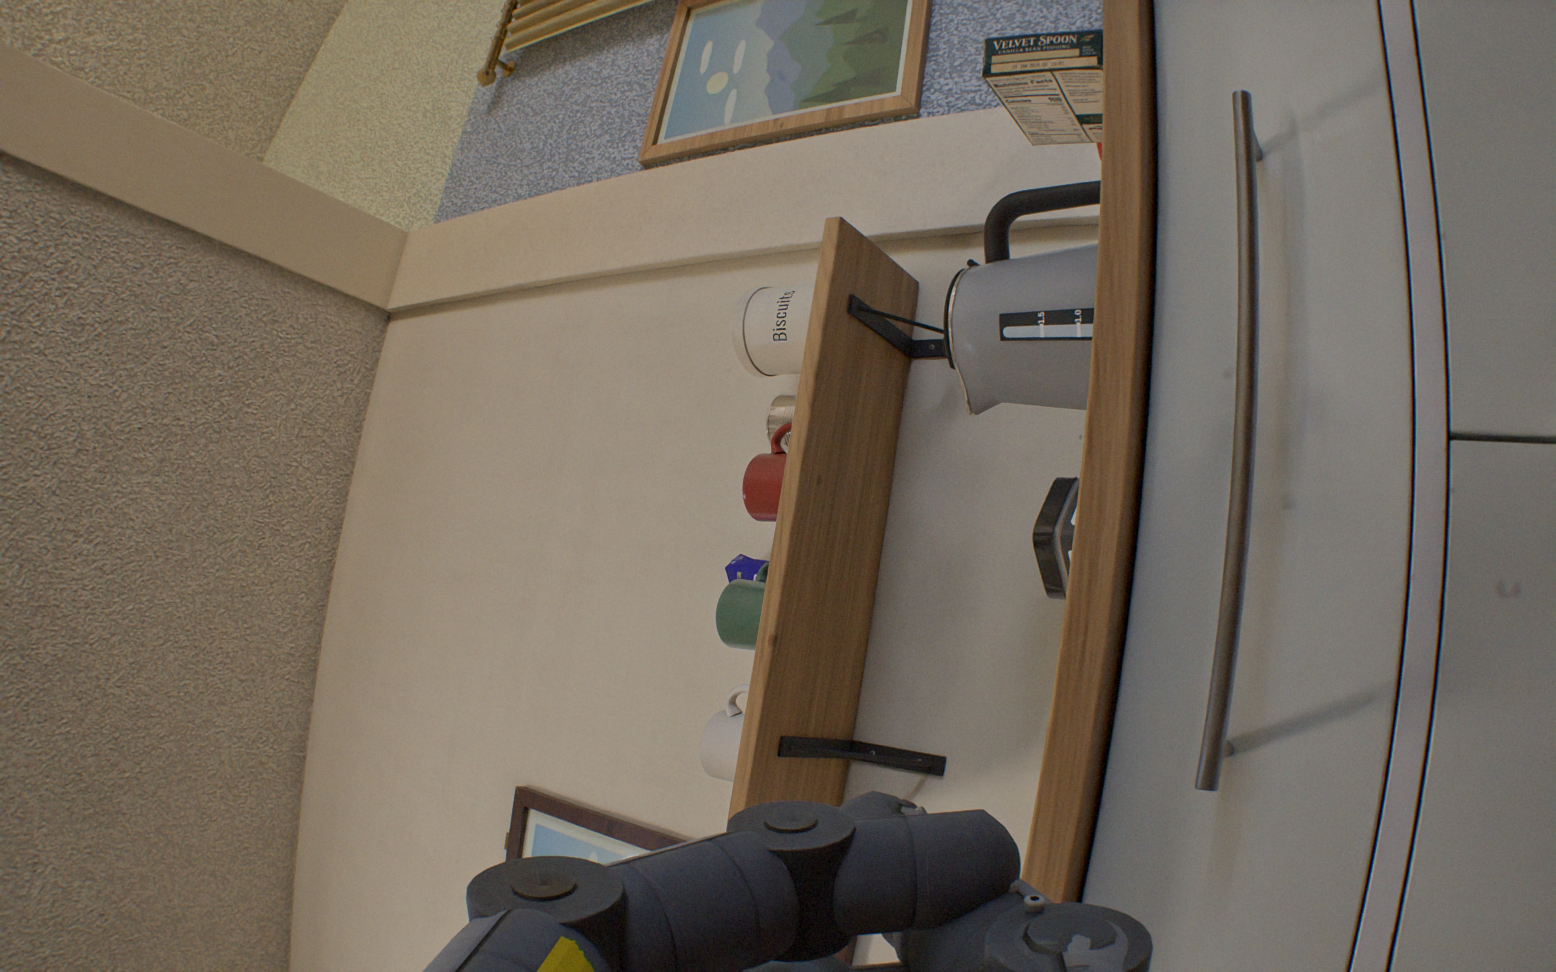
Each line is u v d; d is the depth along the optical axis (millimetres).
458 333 1791
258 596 1731
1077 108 654
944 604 1140
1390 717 433
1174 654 509
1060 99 649
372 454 1874
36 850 1331
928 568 1161
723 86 1531
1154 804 496
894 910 119
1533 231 428
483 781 1503
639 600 1397
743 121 1485
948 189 1230
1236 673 487
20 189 1279
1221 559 505
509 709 1501
